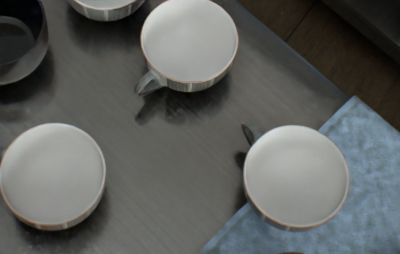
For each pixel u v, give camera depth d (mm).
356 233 875
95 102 940
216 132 928
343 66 1867
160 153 914
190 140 922
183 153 915
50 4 998
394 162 913
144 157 912
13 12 971
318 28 1910
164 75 896
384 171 908
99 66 961
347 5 1748
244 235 871
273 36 987
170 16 960
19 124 925
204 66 956
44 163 892
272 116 939
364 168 909
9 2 963
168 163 909
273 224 831
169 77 895
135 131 925
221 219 882
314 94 953
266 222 841
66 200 879
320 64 1867
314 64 1867
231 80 958
